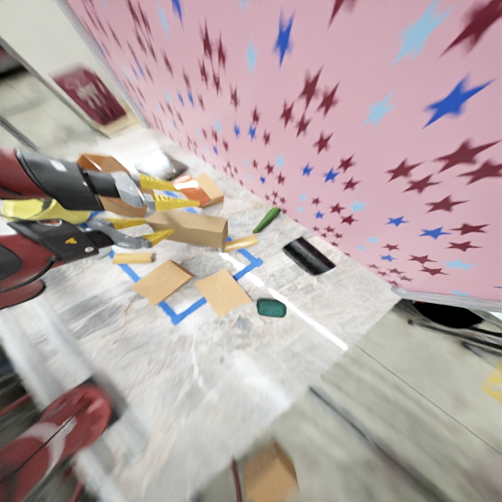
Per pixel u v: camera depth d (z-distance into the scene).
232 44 0.246
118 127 1.605
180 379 0.436
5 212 0.477
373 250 0.427
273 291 0.507
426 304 1.063
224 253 0.551
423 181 0.228
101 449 0.392
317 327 0.472
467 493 0.840
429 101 0.167
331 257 0.541
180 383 0.433
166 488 0.368
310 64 0.205
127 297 0.508
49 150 1.699
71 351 0.438
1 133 1.796
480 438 0.909
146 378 0.437
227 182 0.650
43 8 1.091
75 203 0.224
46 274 0.537
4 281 0.177
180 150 0.712
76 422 0.342
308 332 0.468
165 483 0.371
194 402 0.419
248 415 0.408
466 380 0.998
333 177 0.322
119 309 0.497
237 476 0.826
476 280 0.300
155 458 0.385
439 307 0.998
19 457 0.268
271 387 0.427
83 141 1.735
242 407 0.414
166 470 0.378
